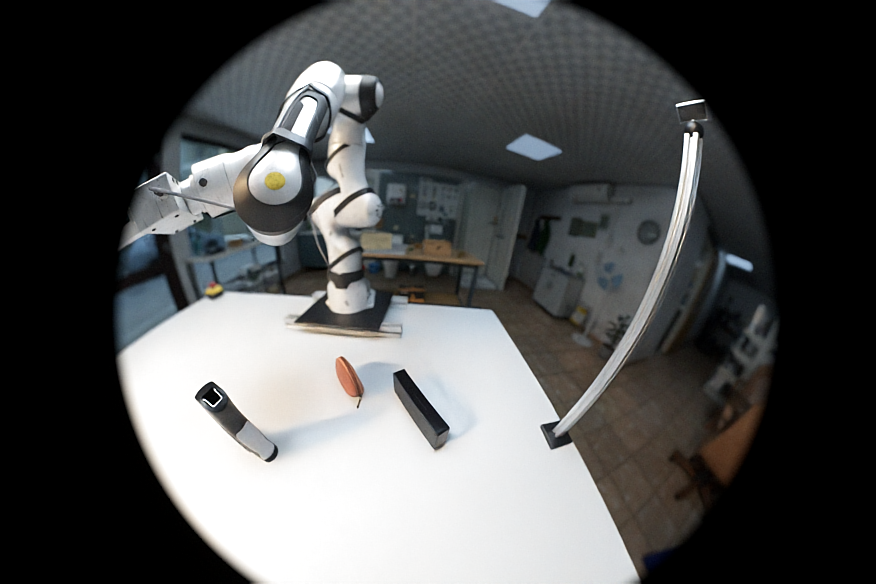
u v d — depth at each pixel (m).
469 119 1.374
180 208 0.080
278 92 0.625
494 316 0.812
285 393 0.316
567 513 0.178
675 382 1.496
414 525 0.170
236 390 0.269
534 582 0.090
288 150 0.135
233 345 0.375
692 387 1.366
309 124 0.147
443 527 0.172
